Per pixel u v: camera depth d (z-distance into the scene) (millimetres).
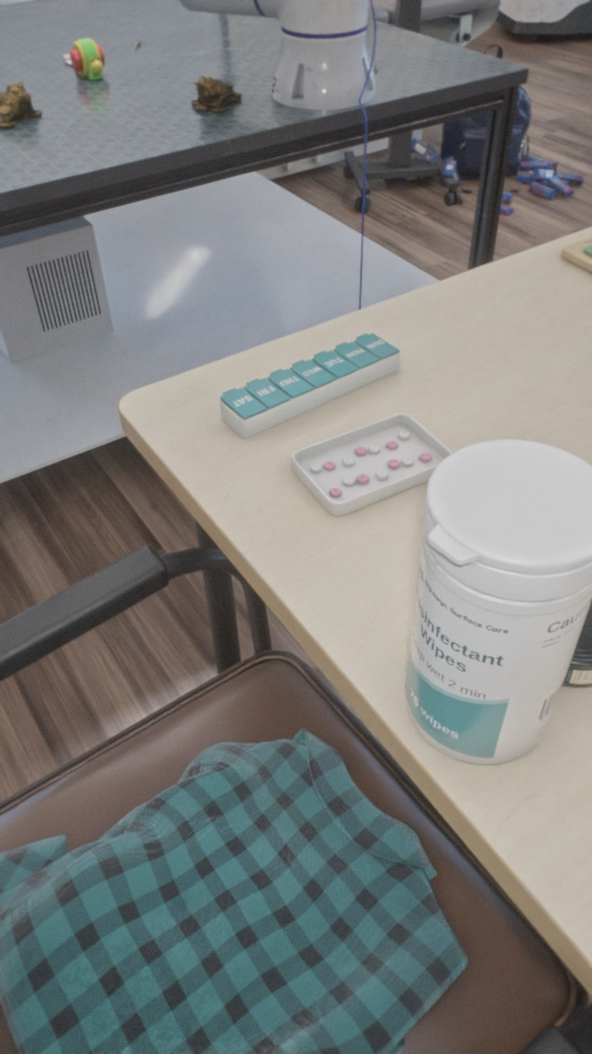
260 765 840
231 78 1648
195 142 1377
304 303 2069
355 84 1478
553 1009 707
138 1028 665
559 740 571
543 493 457
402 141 3047
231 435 837
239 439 832
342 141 1525
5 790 1358
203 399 885
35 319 1862
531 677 488
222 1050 651
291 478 785
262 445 824
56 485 1929
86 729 1440
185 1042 658
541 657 476
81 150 1362
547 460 478
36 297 1833
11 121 1459
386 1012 657
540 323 986
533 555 420
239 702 922
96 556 1753
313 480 758
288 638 1578
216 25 1979
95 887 714
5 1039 683
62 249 1802
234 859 764
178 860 752
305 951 709
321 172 3339
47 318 1877
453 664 496
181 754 876
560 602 443
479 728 527
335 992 681
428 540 438
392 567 696
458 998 697
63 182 1278
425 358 935
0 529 1822
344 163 3407
